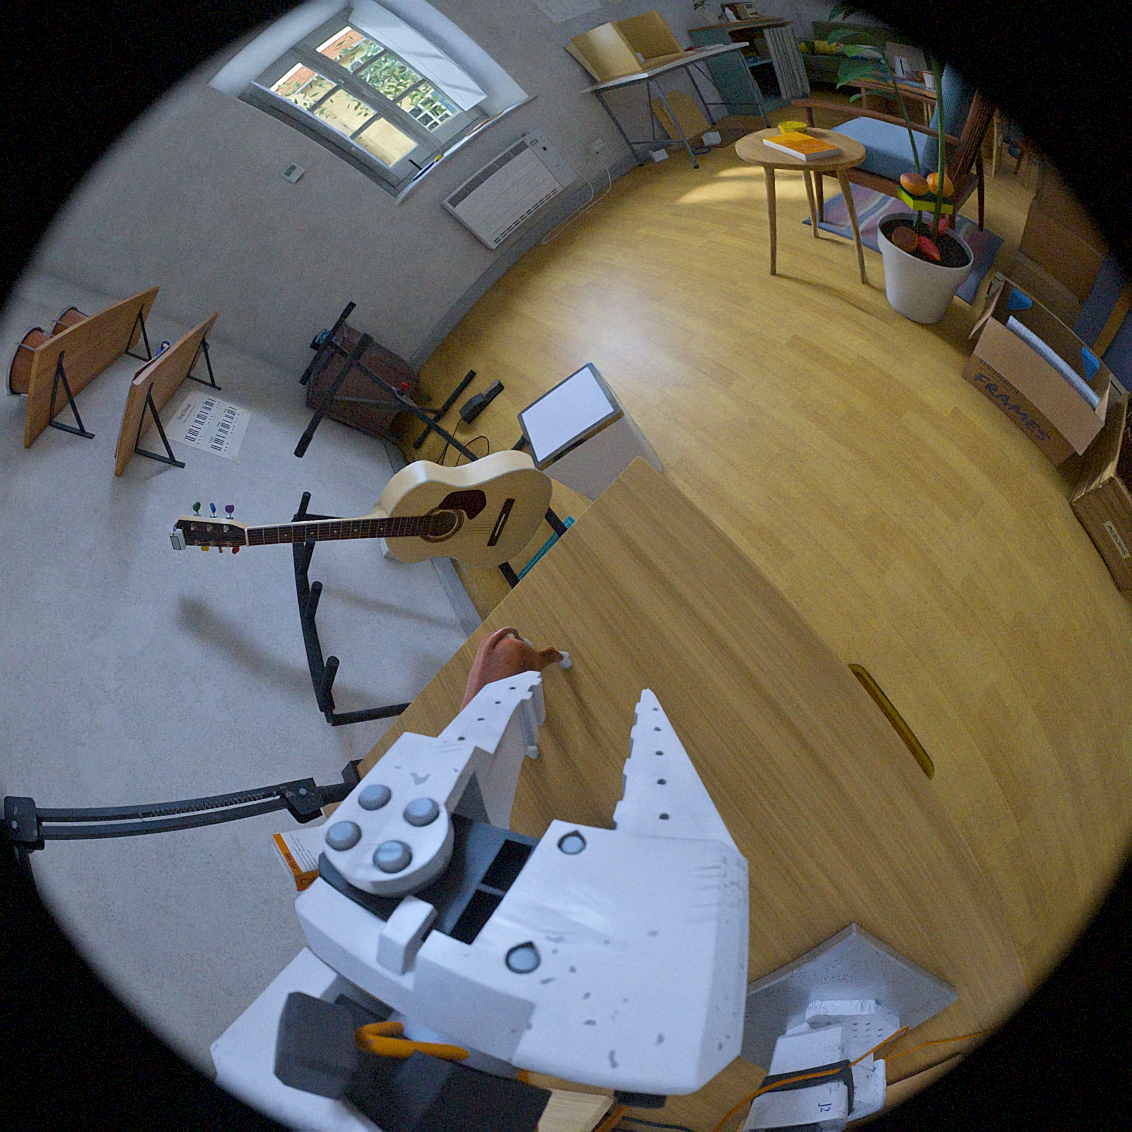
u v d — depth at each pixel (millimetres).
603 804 219
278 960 188
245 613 596
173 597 450
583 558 263
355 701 692
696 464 991
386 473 1603
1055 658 344
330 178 820
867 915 107
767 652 188
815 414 823
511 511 1006
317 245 1078
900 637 636
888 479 699
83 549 271
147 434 530
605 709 233
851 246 755
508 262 1740
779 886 147
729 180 1068
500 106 960
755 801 172
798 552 810
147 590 397
